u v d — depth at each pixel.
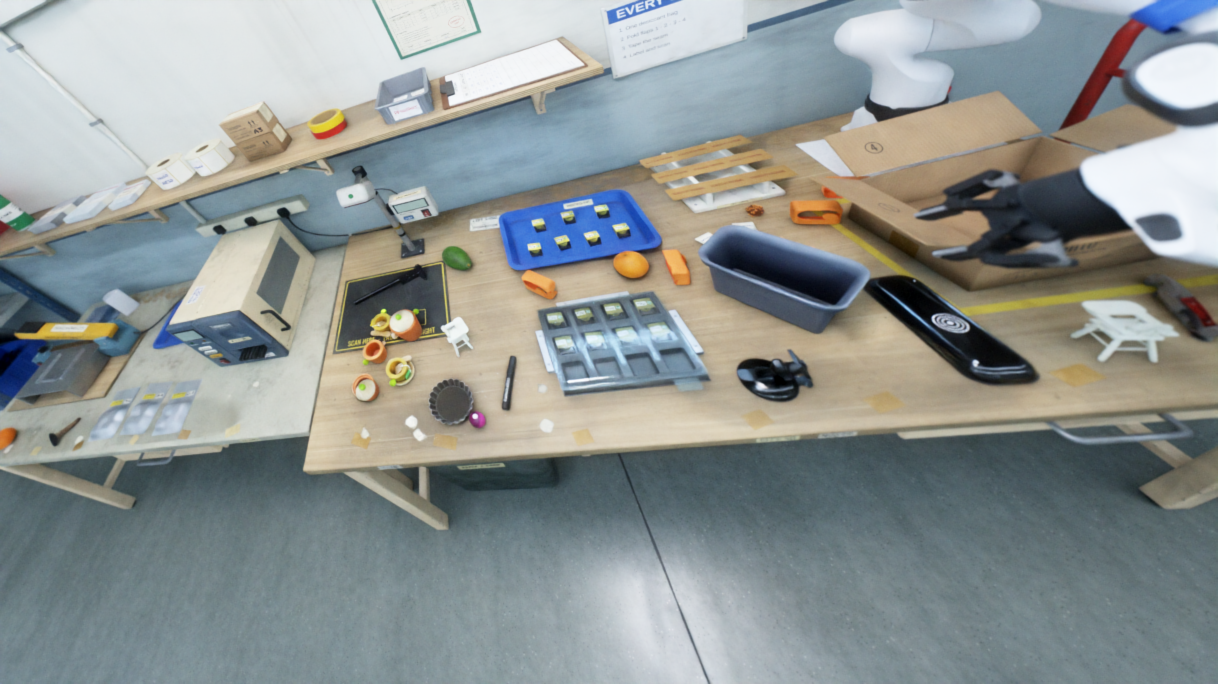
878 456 1.070
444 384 0.907
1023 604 0.832
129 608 1.421
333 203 1.472
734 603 0.963
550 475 1.195
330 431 0.924
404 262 1.297
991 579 0.867
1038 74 1.061
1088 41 1.005
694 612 0.973
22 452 1.291
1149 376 0.556
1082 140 0.722
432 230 1.376
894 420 0.611
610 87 1.140
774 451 1.150
